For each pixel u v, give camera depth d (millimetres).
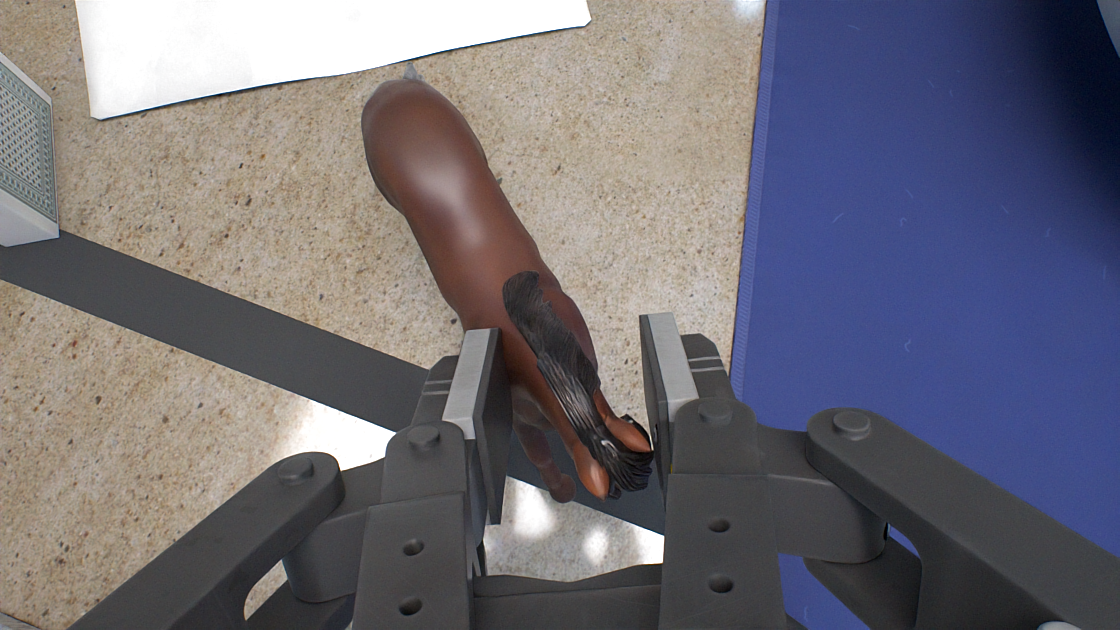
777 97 307
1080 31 321
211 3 297
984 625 85
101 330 274
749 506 88
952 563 88
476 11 306
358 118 300
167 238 284
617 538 263
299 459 113
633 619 82
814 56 312
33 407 266
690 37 316
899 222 295
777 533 112
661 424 124
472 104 304
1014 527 87
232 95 300
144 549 256
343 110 301
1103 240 297
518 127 302
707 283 289
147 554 255
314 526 108
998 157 304
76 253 281
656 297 286
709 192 298
